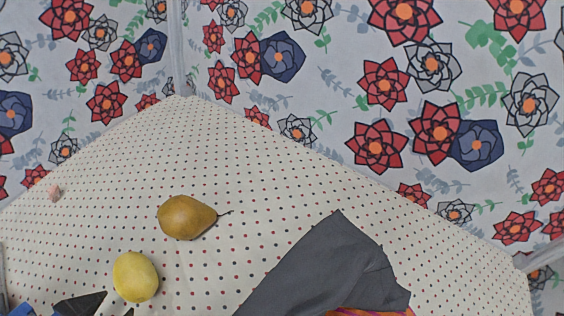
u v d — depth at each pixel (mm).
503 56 146
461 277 234
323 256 254
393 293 217
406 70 247
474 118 215
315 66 326
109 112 389
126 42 342
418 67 234
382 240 293
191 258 242
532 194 184
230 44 390
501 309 173
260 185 351
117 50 333
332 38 282
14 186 195
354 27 253
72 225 219
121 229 245
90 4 217
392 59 250
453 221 317
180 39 449
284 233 291
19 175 204
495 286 208
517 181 199
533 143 160
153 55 429
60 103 259
